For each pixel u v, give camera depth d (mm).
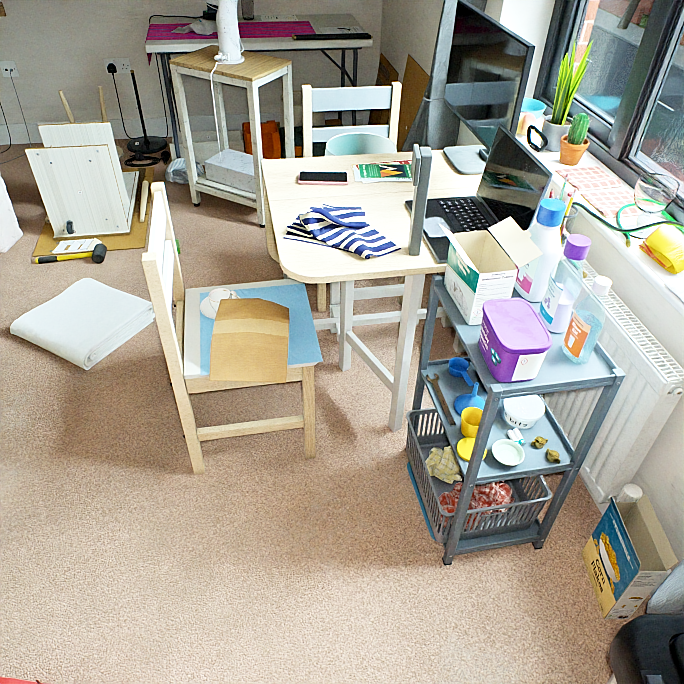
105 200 2803
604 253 1663
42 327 2270
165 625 1507
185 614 1530
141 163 3555
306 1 3518
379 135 2307
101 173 2714
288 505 1785
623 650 928
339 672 1434
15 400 2077
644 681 873
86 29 3395
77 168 2678
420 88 3032
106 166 2698
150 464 1885
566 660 1470
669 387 1340
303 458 1920
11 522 1716
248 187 2980
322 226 1559
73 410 2049
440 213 1637
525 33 2176
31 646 1460
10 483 1817
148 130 3821
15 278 2629
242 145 3527
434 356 2312
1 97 3542
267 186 1757
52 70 3500
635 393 1442
